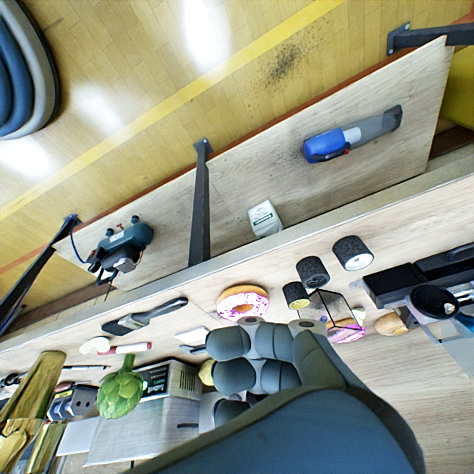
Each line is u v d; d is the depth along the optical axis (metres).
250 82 0.858
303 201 1.017
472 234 0.337
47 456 0.742
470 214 0.302
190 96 0.871
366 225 0.297
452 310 0.279
